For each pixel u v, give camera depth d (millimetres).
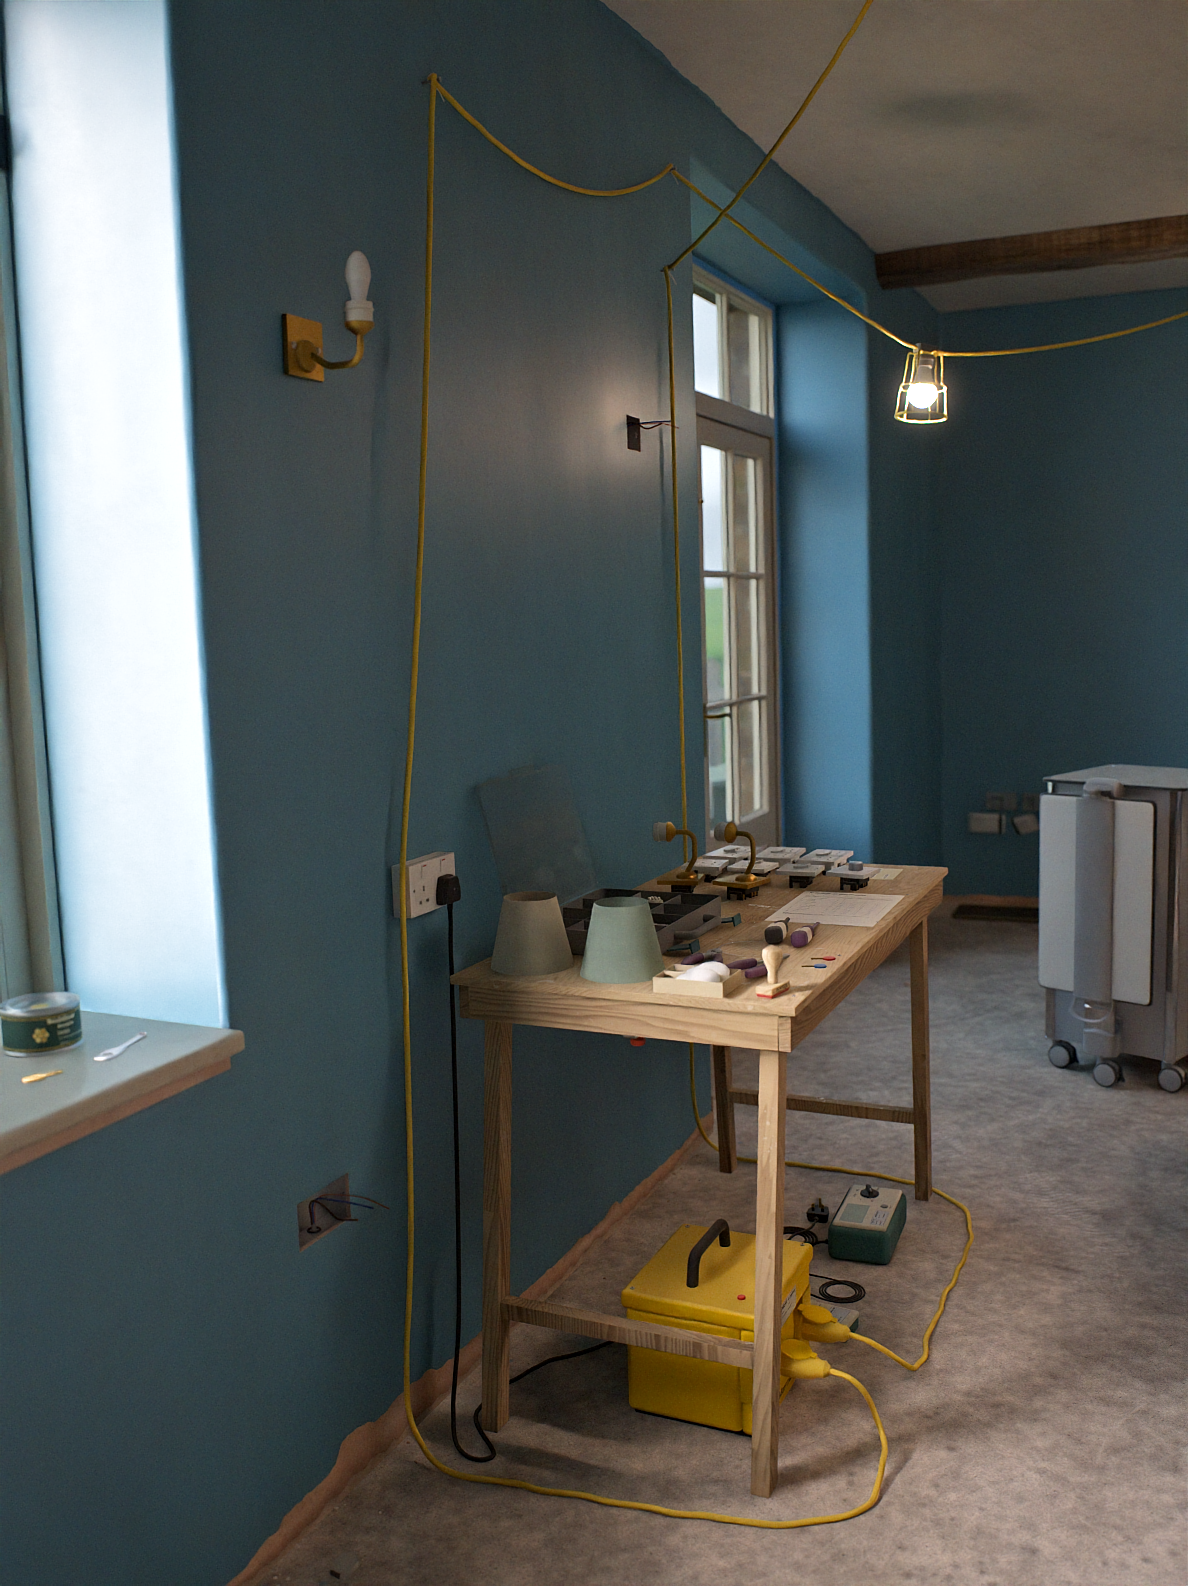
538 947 2349
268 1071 2032
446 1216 2502
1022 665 6303
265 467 1994
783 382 5261
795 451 5275
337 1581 2023
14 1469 1607
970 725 6434
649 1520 2146
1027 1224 3139
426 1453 2304
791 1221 3204
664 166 3315
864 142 3912
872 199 4473
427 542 2395
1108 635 6132
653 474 3294
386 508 2278
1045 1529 2084
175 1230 1856
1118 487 6038
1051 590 6210
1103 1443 2296
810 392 5223
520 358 2682
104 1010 2049
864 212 4621
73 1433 1692
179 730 1923
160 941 1986
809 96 2610
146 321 1863
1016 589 6273
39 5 1877
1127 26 3128
